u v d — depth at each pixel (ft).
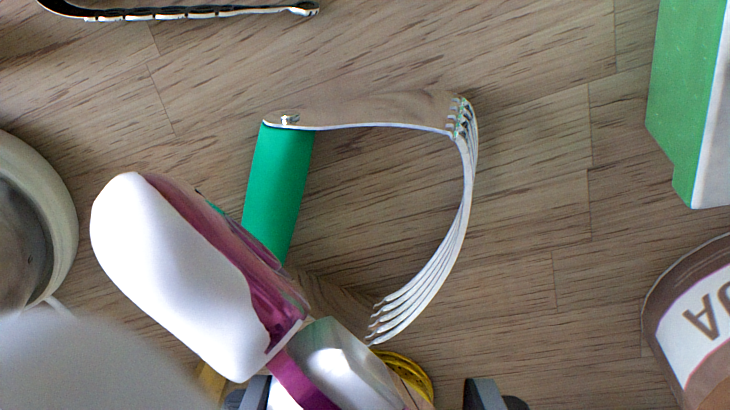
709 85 0.729
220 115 1.125
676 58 0.823
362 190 1.142
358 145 1.094
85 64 1.133
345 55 1.011
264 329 0.587
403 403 0.580
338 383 0.581
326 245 1.230
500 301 1.207
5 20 1.121
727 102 0.729
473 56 0.965
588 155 1.009
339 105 1.045
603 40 0.910
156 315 0.619
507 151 1.037
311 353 0.604
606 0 0.880
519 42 0.938
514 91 0.980
